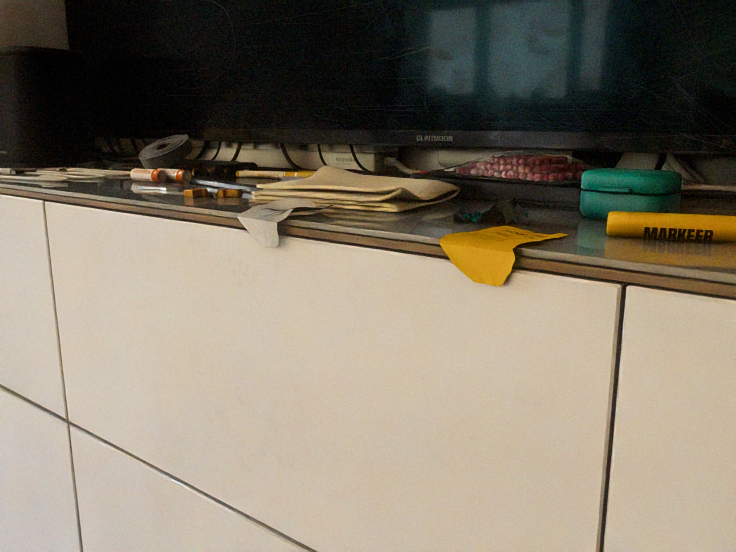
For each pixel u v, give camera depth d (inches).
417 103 28.42
